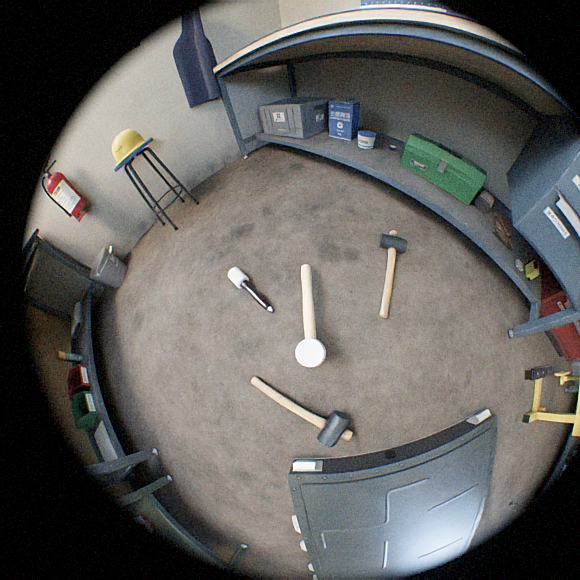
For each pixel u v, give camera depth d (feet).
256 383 1.628
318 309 2.047
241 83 2.134
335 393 1.648
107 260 1.882
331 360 1.802
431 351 1.765
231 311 2.063
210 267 2.357
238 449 1.322
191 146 2.634
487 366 1.573
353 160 2.461
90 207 1.227
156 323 1.988
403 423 1.439
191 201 3.207
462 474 0.755
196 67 1.039
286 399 1.550
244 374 1.740
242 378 1.719
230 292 2.173
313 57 1.767
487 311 1.895
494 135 1.314
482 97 0.931
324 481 0.964
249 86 2.337
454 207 1.989
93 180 1.001
